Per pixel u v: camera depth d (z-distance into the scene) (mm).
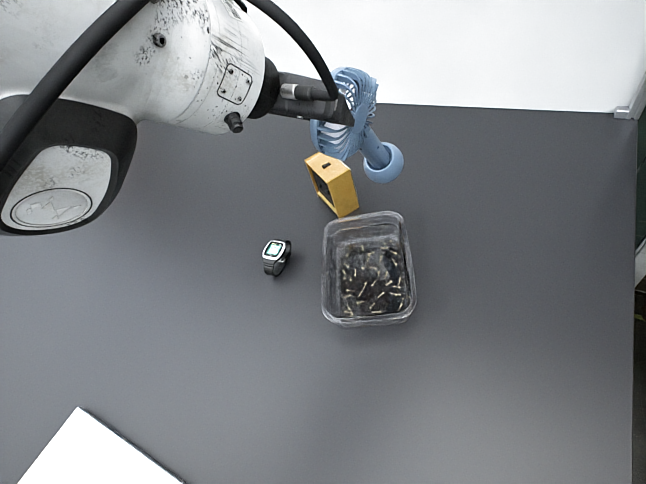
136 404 586
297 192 813
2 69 146
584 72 698
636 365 1122
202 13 194
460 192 699
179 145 1070
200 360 607
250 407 538
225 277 708
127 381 616
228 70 214
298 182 834
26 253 915
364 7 781
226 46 208
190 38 190
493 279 572
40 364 684
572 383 460
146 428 557
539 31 677
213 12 201
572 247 573
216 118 234
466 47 754
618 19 616
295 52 948
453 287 579
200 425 539
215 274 719
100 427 561
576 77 710
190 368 602
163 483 489
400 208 710
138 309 710
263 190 846
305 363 560
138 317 698
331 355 558
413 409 484
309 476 465
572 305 519
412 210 700
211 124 239
